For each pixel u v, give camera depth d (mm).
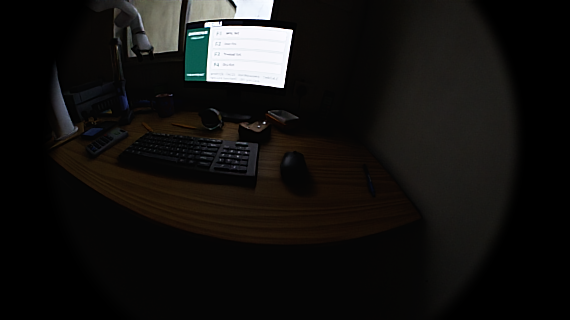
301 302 435
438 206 200
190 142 322
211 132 424
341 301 384
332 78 732
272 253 683
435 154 239
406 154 342
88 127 252
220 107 603
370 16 486
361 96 621
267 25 415
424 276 151
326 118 581
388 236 329
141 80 623
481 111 116
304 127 593
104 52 428
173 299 296
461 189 151
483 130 114
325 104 553
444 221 170
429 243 185
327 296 463
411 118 331
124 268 283
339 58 670
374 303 237
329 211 243
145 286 277
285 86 524
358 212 244
